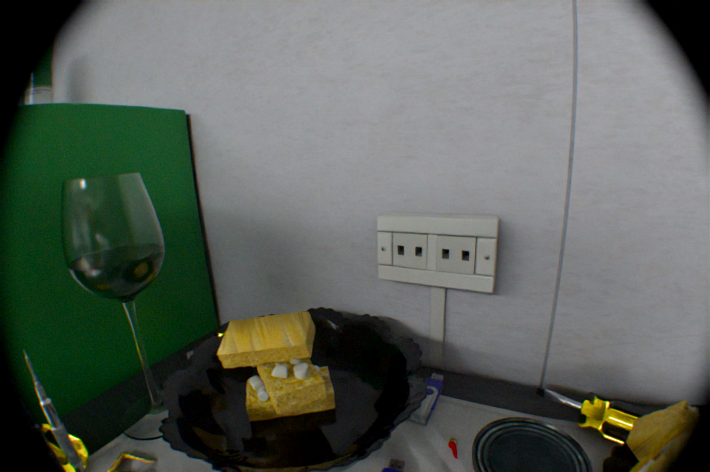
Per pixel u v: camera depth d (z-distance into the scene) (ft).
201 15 1.366
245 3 1.257
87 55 1.834
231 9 1.292
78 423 0.951
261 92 1.333
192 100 1.511
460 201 1.107
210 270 1.758
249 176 1.473
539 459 0.714
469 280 1.030
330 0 1.111
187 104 1.532
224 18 1.318
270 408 0.959
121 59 1.681
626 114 0.838
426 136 1.100
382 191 1.218
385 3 1.037
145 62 1.596
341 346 1.233
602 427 0.828
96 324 1.205
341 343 1.237
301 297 1.524
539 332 1.102
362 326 1.224
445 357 1.283
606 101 0.853
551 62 0.887
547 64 0.893
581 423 0.875
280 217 1.456
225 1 1.295
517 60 0.925
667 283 0.892
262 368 0.975
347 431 0.917
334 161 1.271
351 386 1.110
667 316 0.911
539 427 0.807
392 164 1.176
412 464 0.839
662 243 0.875
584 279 0.999
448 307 1.224
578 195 0.950
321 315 1.296
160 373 1.258
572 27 0.837
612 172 0.893
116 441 0.895
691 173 0.796
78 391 1.134
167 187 1.459
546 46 0.881
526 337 1.126
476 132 1.030
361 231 1.299
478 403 1.058
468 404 1.053
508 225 1.061
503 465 0.710
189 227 1.588
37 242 0.992
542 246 1.032
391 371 1.065
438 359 1.269
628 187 0.884
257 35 1.272
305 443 0.877
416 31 1.023
